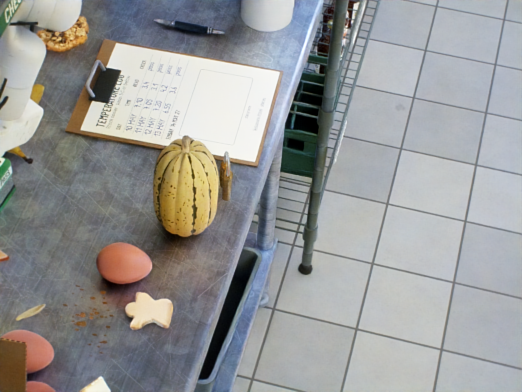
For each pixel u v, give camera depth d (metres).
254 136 1.923
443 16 3.530
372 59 3.395
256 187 1.862
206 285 1.734
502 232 3.007
